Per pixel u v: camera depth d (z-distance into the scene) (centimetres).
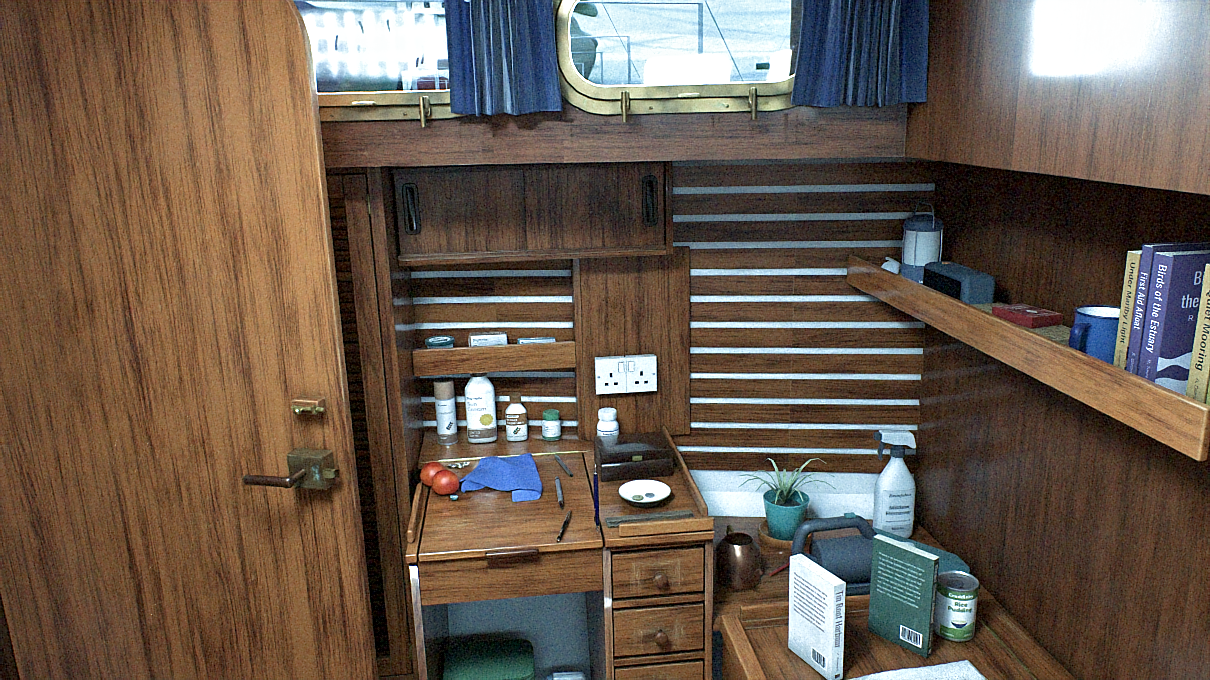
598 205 193.6
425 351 207.2
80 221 149.7
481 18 143.0
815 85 142.4
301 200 137.7
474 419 215.9
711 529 170.6
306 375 145.8
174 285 148.1
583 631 225.2
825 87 140.8
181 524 161.4
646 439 200.0
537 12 142.9
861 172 201.1
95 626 174.1
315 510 152.5
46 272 154.5
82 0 138.7
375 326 180.0
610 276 207.8
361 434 186.1
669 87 147.4
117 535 166.2
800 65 140.2
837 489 222.3
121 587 169.5
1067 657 161.0
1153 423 109.7
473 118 153.8
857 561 184.0
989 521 185.2
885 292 185.5
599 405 215.7
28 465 167.6
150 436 157.9
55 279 154.4
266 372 147.8
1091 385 121.1
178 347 151.2
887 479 205.5
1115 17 96.4
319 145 135.3
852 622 176.7
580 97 150.4
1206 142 84.9
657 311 211.4
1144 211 135.6
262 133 136.4
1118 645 147.0
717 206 206.2
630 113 150.3
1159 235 132.8
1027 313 150.0
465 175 190.2
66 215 150.2
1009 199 171.5
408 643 199.2
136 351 153.8
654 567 172.4
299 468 146.9
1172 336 113.1
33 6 141.3
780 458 221.0
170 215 144.7
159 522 162.6
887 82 138.4
